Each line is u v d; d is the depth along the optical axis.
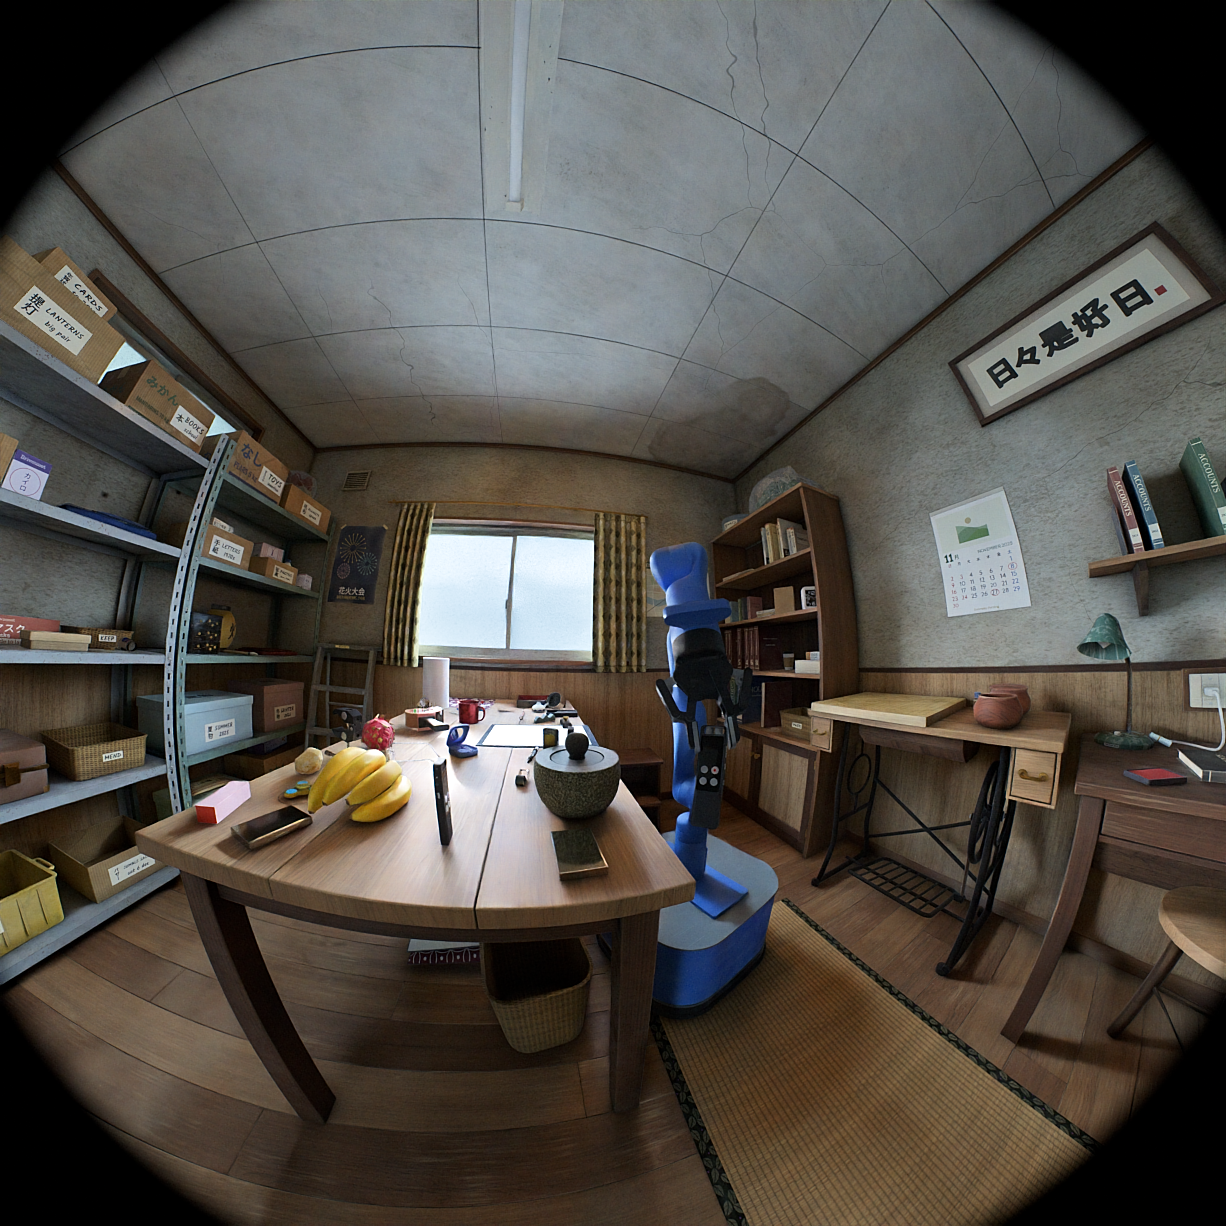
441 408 1.409
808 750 1.130
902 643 0.969
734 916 0.522
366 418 1.343
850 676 1.156
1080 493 0.317
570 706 1.505
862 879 0.666
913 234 0.364
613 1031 0.257
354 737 0.483
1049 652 0.427
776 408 1.401
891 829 0.851
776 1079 0.216
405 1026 0.303
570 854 0.313
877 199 0.317
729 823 1.421
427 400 1.325
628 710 1.810
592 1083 0.253
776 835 1.222
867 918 0.581
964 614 0.712
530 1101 0.205
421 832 0.327
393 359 1.004
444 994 0.418
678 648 0.408
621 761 1.486
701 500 2.138
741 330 0.956
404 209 0.414
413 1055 0.244
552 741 0.556
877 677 1.076
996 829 0.350
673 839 0.914
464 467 1.746
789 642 1.656
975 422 0.583
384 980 0.403
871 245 0.458
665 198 0.476
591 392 1.410
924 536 0.863
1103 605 0.285
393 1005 0.344
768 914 0.563
